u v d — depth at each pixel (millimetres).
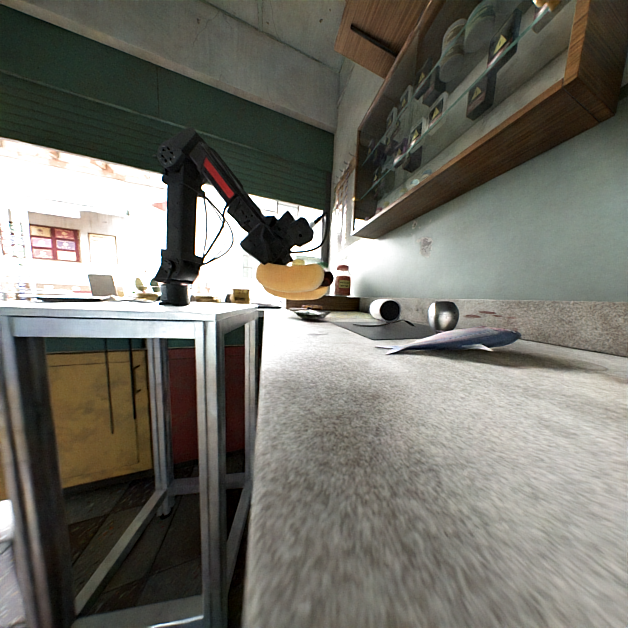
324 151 1613
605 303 301
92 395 718
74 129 1136
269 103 1395
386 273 904
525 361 237
